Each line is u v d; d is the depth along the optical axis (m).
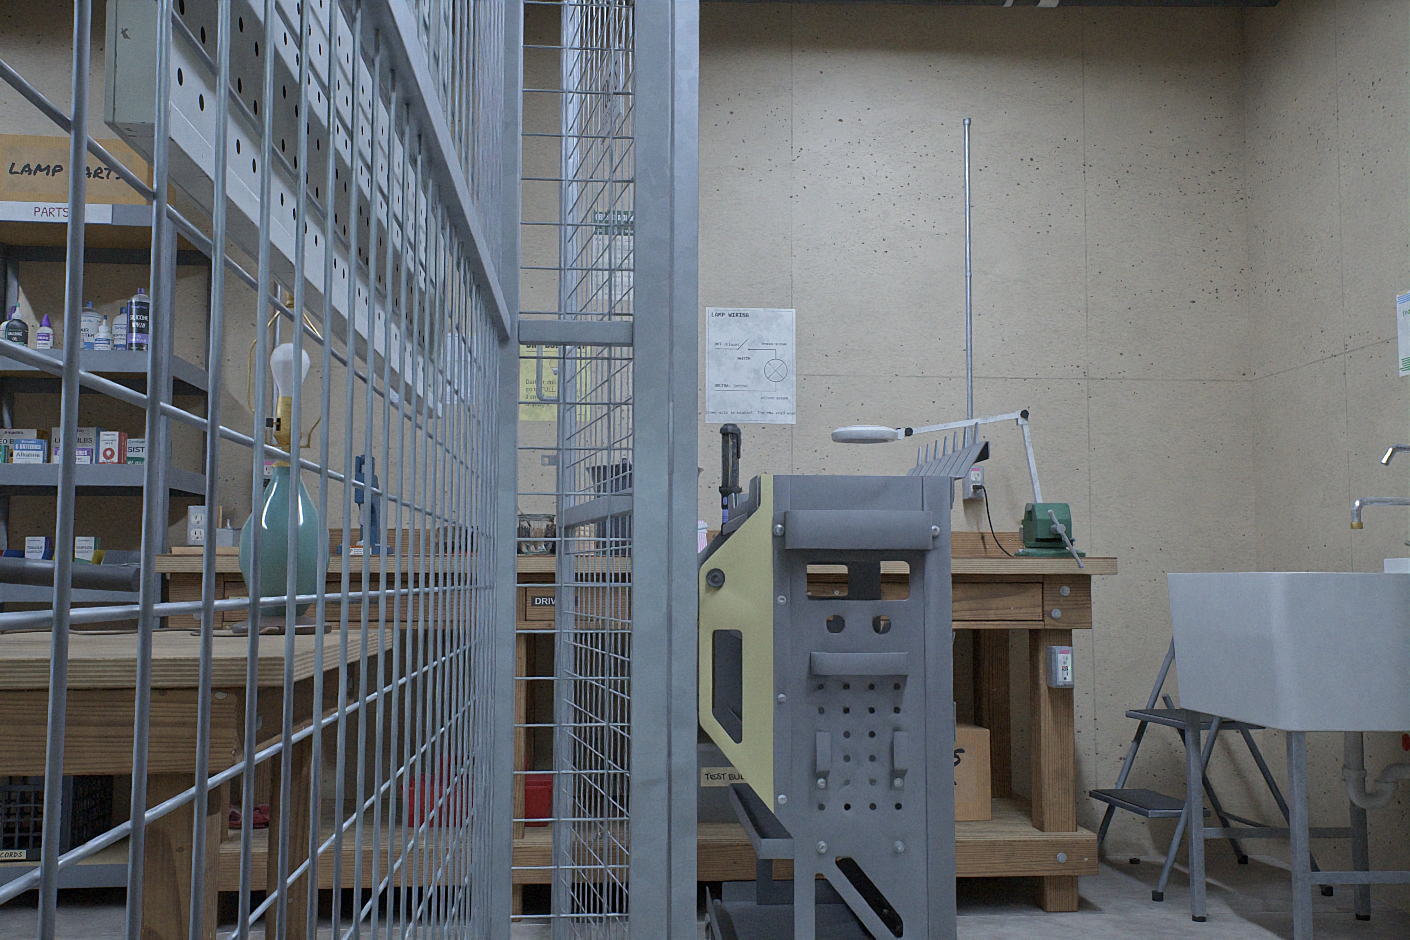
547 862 3.294
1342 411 3.772
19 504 3.942
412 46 0.682
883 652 2.393
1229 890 3.693
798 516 2.343
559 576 2.323
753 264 4.183
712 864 3.328
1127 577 4.208
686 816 1.476
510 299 1.459
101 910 3.458
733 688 3.013
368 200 0.859
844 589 3.409
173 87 0.467
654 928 1.420
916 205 4.243
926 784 2.377
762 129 4.219
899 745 2.354
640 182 1.481
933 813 2.373
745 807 2.862
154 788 1.454
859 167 4.237
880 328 4.202
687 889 1.470
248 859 0.409
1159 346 4.275
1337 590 2.900
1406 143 3.496
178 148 0.433
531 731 3.877
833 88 4.249
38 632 2.078
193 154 0.446
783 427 4.152
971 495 4.126
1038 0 3.993
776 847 2.357
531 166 4.147
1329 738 3.828
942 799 2.376
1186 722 3.403
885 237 4.226
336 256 0.756
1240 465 4.267
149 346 0.321
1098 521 4.214
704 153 4.197
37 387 3.960
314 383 4.040
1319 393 3.891
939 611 2.402
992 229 4.258
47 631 2.099
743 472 4.130
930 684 2.391
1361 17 3.710
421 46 0.787
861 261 4.214
